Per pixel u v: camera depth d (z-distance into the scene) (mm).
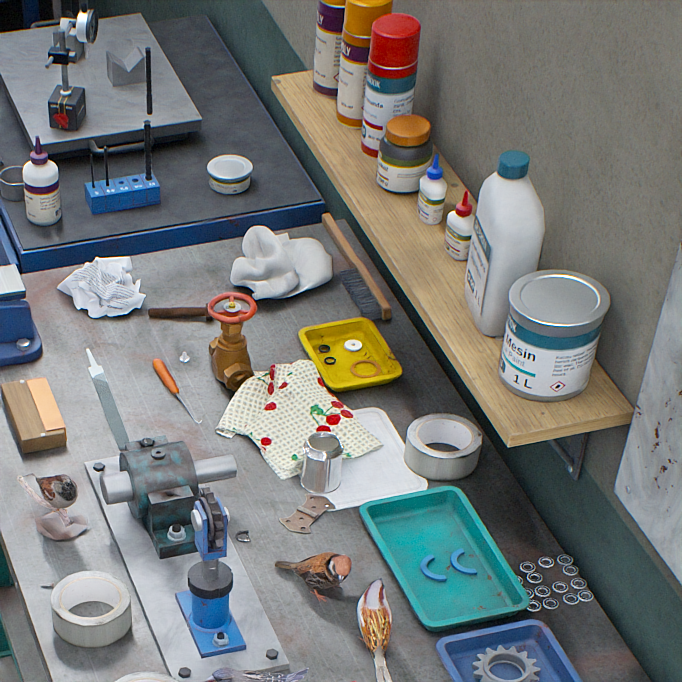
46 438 2576
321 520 2479
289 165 3143
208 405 2658
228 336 2628
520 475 2543
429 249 2393
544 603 2356
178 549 2407
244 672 2222
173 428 2623
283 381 2646
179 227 3025
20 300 2708
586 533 2373
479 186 2454
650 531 2151
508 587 2359
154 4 3947
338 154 2559
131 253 3037
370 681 2267
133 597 2379
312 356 2697
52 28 3369
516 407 2161
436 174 2381
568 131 2165
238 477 2545
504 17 2267
